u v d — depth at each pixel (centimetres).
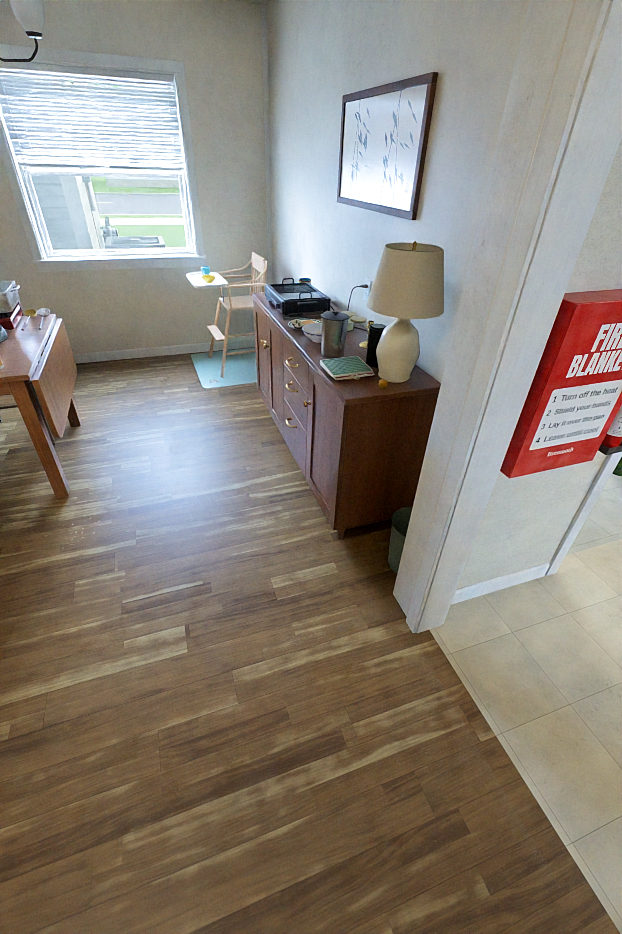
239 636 172.7
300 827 124.0
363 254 226.2
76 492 242.2
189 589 190.6
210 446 284.5
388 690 156.9
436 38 149.4
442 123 153.7
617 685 161.0
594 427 133.8
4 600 183.1
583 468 163.0
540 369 116.4
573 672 164.6
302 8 245.5
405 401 174.8
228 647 168.7
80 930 106.5
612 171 96.7
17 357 208.7
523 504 163.5
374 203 204.1
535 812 128.6
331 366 181.9
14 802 126.8
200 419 313.1
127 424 304.3
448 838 123.0
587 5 72.0
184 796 129.2
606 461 163.9
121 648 167.0
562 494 168.7
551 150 82.5
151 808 126.6
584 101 77.2
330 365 182.8
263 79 319.8
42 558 202.5
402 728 146.5
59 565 199.4
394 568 200.6
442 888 114.5
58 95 291.3
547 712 152.3
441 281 152.2
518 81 88.5
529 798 131.4
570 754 141.6
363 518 208.2
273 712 149.5
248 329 423.8
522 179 91.5
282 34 280.1
